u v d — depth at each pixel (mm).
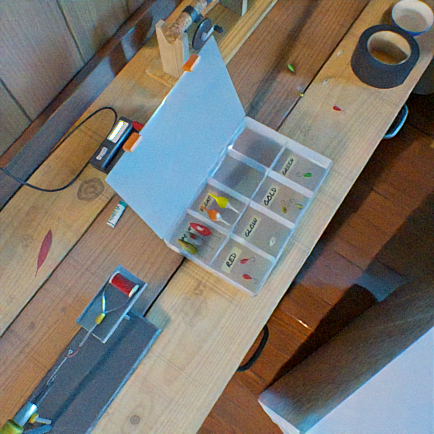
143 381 710
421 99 1836
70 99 809
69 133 853
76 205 809
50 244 781
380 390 668
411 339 719
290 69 897
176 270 776
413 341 698
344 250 1635
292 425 750
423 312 848
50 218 802
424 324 752
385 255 1627
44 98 782
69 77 809
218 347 725
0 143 749
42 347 730
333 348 1261
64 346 730
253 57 908
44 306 751
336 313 1562
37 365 721
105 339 582
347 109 865
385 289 1587
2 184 776
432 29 923
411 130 1791
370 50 903
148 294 755
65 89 807
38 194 817
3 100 702
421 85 1783
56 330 738
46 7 673
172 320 740
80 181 824
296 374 1331
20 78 707
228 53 892
